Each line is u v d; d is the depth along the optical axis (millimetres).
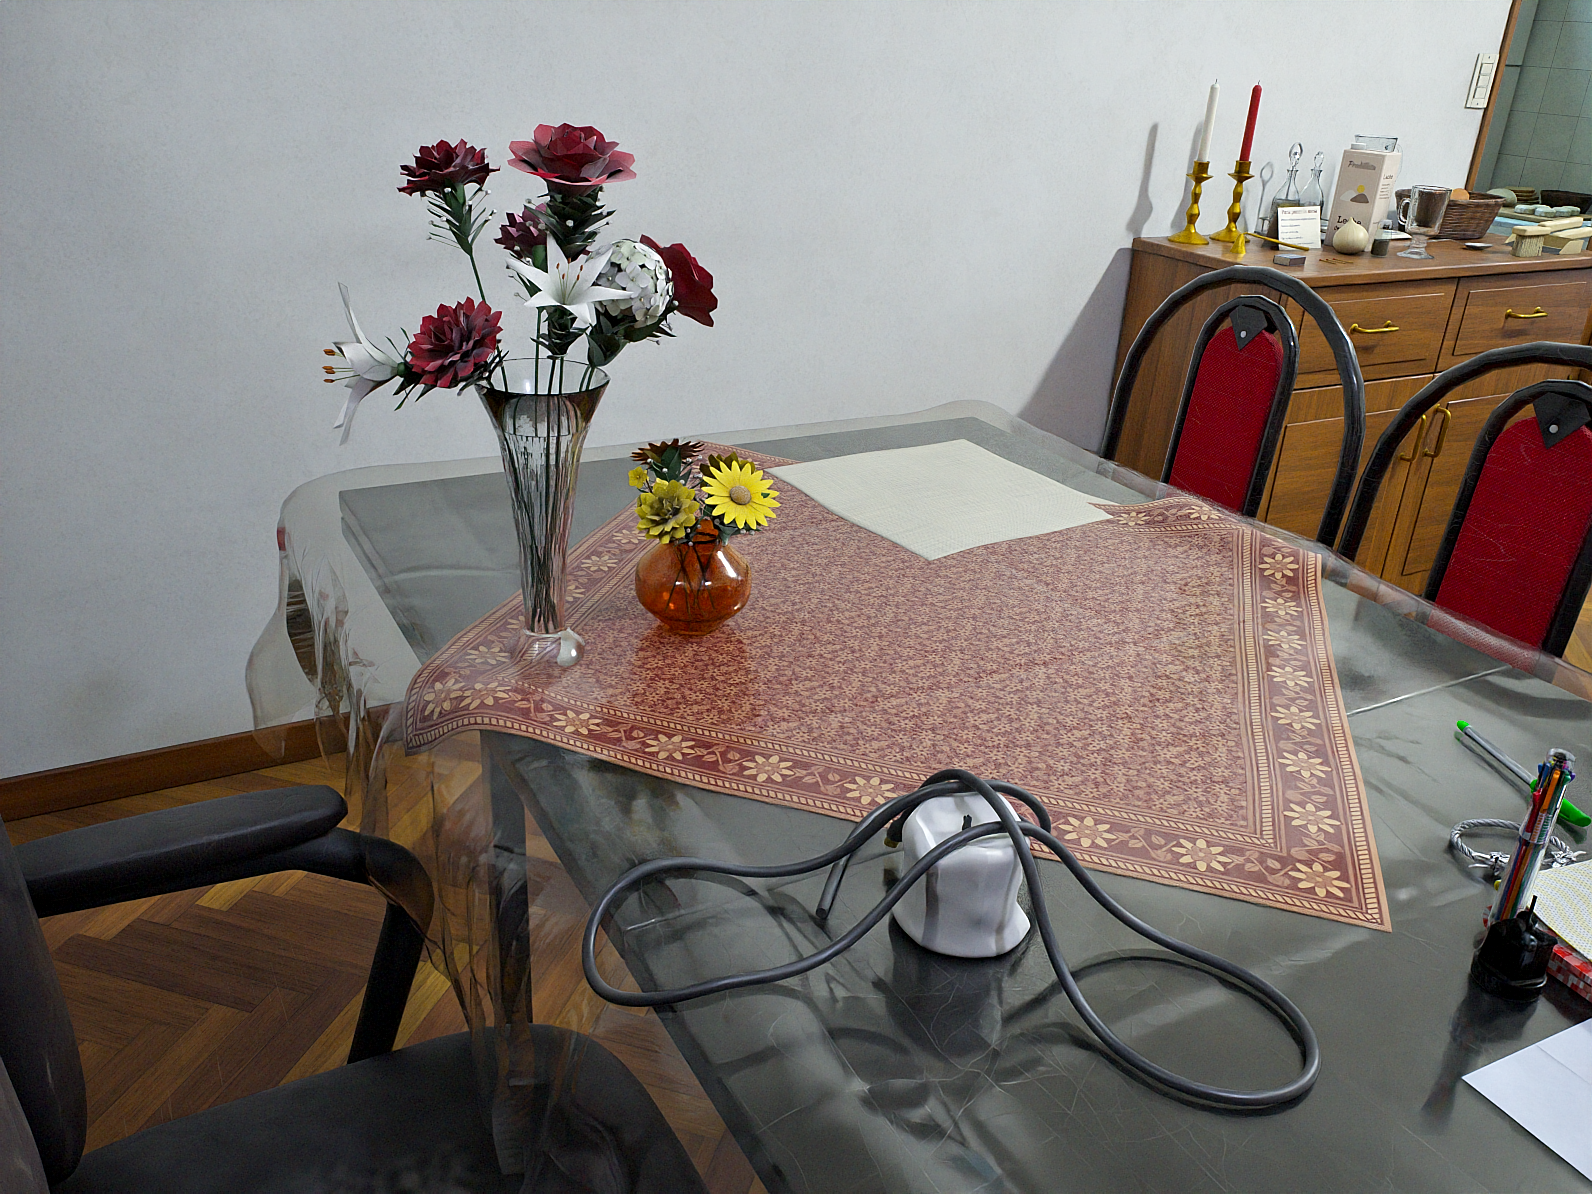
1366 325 2560
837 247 2421
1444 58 3007
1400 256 2679
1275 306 1707
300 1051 1663
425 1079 1002
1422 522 2913
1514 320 2789
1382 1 2845
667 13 2101
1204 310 2607
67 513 1956
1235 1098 646
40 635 2004
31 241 1799
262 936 1860
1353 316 2531
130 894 919
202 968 1793
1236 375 1760
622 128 2138
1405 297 2584
